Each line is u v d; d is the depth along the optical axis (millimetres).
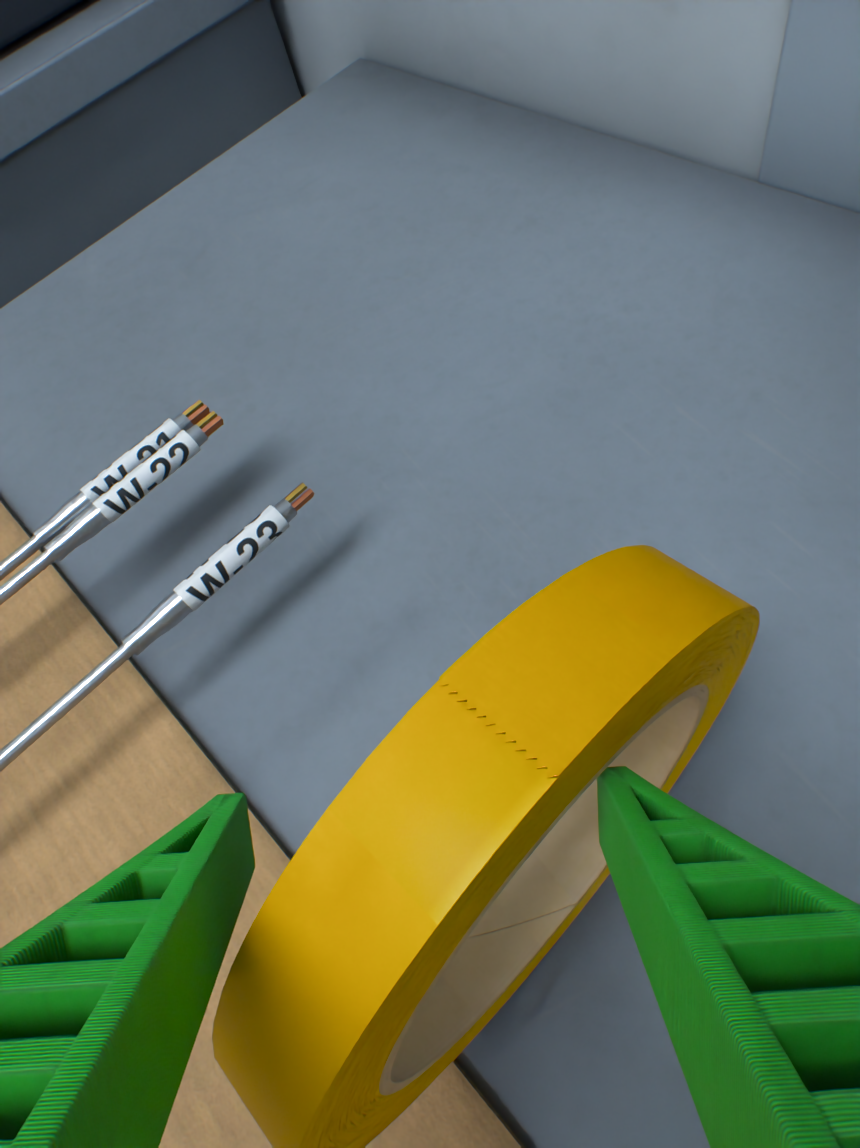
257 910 179
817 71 244
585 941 165
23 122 365
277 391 279
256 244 331
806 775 173
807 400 228
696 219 280
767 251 264
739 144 283
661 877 76
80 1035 61
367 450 254
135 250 349
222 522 251
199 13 392
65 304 337
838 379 229
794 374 234
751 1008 58
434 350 273
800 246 262
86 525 213
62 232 414
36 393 308
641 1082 150
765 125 271
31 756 214
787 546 204
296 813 194
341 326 290
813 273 254
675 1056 151
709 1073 62
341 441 259
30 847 199
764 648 191
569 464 233
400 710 202
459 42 348
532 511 227
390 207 325
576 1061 154
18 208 393
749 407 231
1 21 362
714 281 262
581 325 264
